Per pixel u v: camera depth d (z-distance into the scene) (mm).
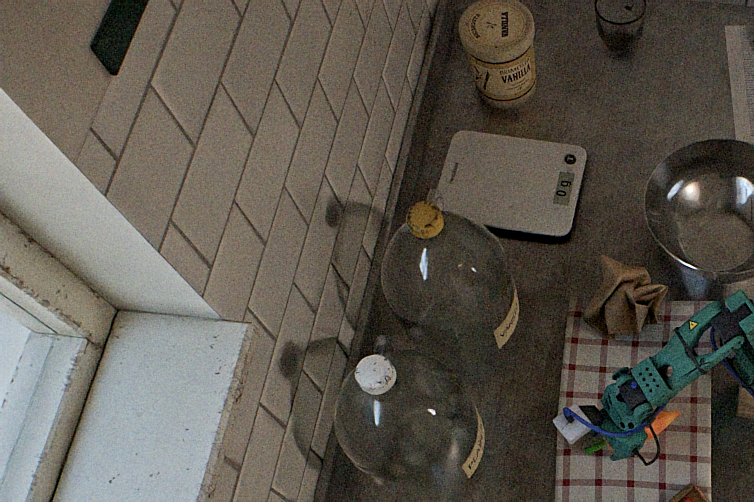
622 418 992
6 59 493
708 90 1336
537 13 1389
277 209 868
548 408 1150
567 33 1374
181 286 726
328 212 995
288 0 833
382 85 1124
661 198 1217
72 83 552
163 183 664
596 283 1216
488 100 1308
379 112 1124
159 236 666
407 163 1220
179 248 697
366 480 1113
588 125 1311
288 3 834
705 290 1213
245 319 826
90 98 571
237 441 834
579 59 1356
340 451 1081
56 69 536
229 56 741
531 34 1211
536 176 1256
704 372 944
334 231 1020
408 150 1221
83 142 569
